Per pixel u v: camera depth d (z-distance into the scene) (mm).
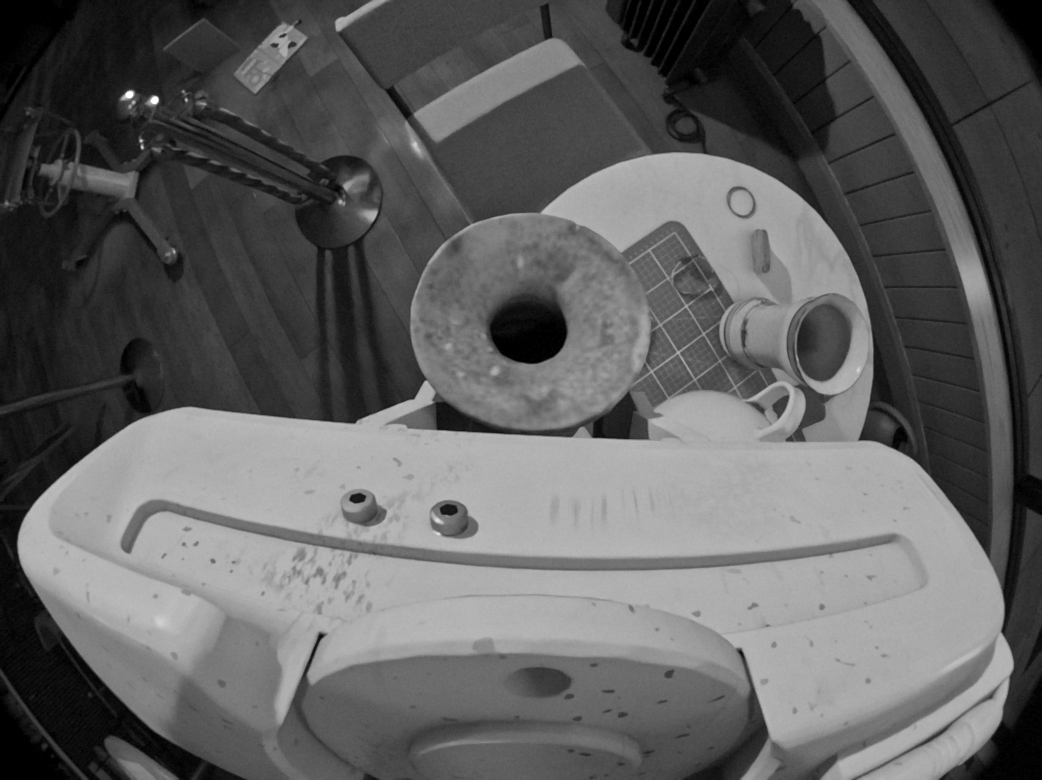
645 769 50
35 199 840
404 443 93
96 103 1358
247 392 1516
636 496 80
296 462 84
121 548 54
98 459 67
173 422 92
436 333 130
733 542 68
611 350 131
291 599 56
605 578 65
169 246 1345
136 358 1487
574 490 81
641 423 129
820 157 1186
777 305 550
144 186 1421
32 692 1128
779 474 85
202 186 1415
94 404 1573
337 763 53
